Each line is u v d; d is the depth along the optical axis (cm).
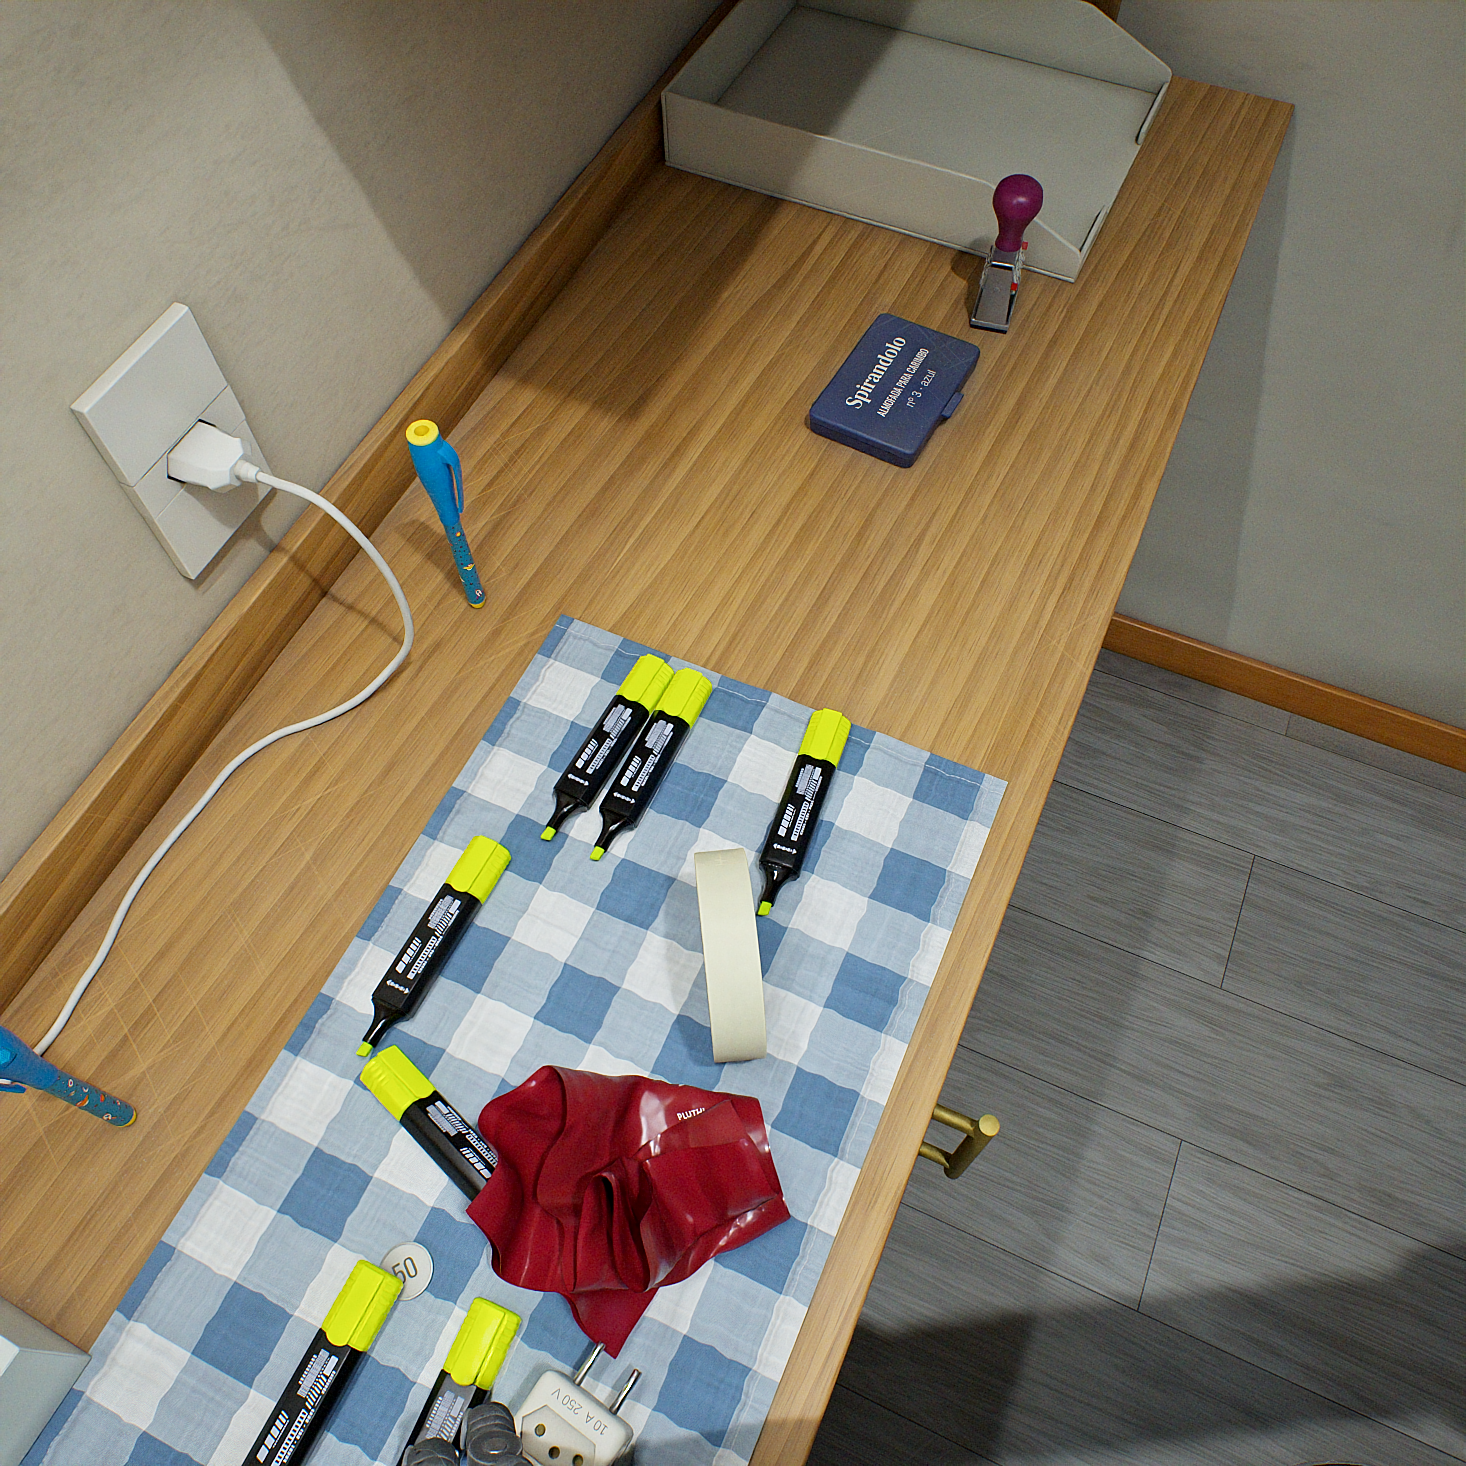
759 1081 57.6
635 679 67.0
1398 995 139.2
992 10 97.5
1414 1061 135.3
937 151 93.7
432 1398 49.7
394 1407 50.8
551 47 76.6
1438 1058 135.5
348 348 68.5
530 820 64.8
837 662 70.0
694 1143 53.9
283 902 62.7
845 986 59.9
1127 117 95.7
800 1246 53.9
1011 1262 125.3
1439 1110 132.6
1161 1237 126.3
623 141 87.3
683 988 60.0
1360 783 153.3
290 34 56.1
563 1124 53.9
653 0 86.5
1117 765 155.0
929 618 71.5
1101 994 139.7
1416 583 134.0
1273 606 146.1
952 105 96.7
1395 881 146.4
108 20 47.1
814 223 90.0
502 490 77.0
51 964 61.1
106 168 49.5
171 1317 52.7
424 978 58.9
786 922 61.6
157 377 54.9
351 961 60.9
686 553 74.2
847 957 60.7
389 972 59.0
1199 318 84.4
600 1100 53.3
